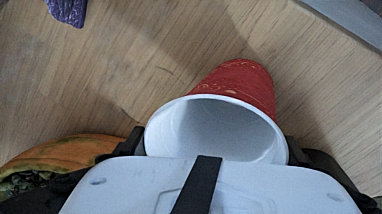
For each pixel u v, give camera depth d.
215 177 0.121
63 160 0.277
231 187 0.121
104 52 0.297
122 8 0.272
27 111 0.356
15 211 0.131
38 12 0.293
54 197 0.143
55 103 0.341
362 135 0.278
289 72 0.266
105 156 0.168
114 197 0.110
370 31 0.355
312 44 0.251
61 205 0.147
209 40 0.269
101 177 0.123
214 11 0.256
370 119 0.270
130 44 0.287
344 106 0.269
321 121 0.281
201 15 0.260
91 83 0.318
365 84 0.257
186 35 0.271
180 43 0.276
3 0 0.285
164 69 0.291
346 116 0.273
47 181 0.287
